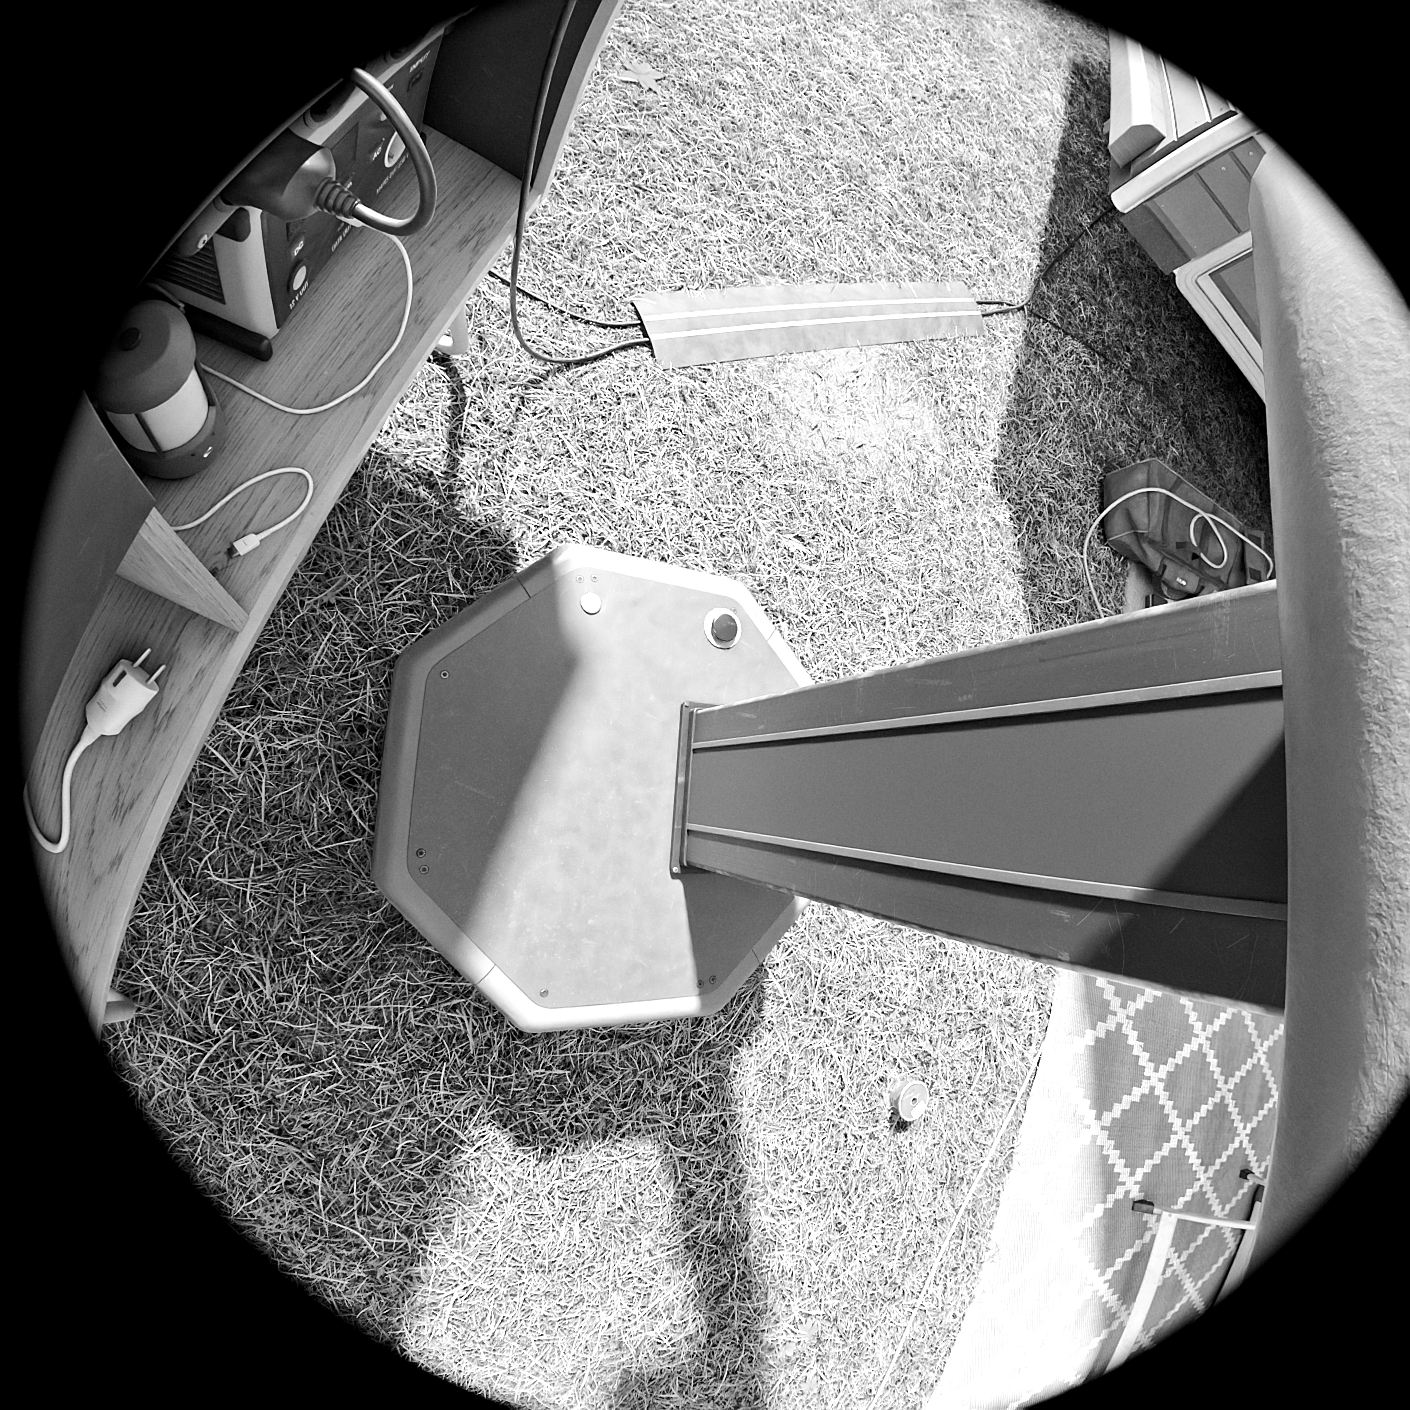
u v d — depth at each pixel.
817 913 1.078
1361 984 0.053
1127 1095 1.451
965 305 1.437
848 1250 1.033
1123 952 0.269
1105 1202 1.381
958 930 0.353
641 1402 0.817
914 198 1.420
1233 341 1.277
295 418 0.521
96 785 0.423
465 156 0.614
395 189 0.575
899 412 1.289
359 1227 0.686
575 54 0.497
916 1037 1.154
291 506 0.515
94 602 0.233
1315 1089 0.055
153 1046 0.594
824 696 0.494
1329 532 0.063
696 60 1.154
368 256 0.560
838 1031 1.060
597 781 0.669
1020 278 1.589
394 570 0.817
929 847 0.380
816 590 1.149
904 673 0.417
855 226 1.292
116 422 0.377
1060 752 0.310
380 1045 0.727
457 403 0.872
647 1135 0.895
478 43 0.494
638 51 1.088
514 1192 0.798
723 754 0.637
